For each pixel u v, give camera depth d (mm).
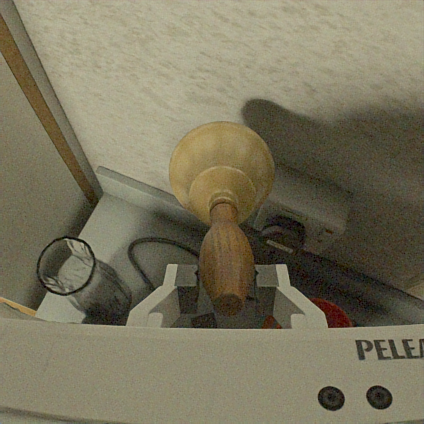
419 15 168
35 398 103
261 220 400
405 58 198
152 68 319
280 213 366
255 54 255
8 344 121
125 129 442
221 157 238
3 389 106
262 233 388
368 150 289
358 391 98
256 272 162
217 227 177
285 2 205
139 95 366
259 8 217
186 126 381
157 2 247
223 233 167
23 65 356
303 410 95
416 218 335
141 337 122
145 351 117
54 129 462
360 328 118
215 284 145
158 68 316
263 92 288
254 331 122
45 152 464
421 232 350
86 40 318
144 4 253
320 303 473
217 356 114
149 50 299
